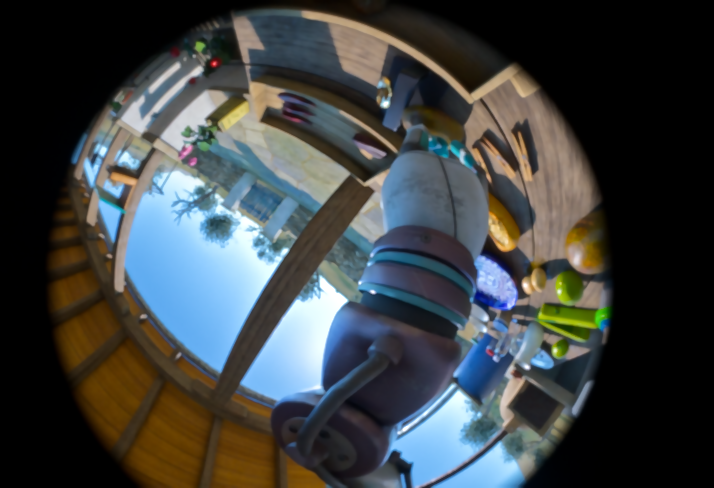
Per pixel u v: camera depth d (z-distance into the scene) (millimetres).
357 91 122
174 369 580
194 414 505
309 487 342
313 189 3084
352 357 53
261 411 1053
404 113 96
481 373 506
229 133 1746
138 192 275
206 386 675
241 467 314
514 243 127
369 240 4033
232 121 373
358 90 117
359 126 218
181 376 593
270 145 1912
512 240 128
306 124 272
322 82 114
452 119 66
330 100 149
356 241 5098
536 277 92
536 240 76
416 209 57
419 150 55
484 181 55
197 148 3398
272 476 358
